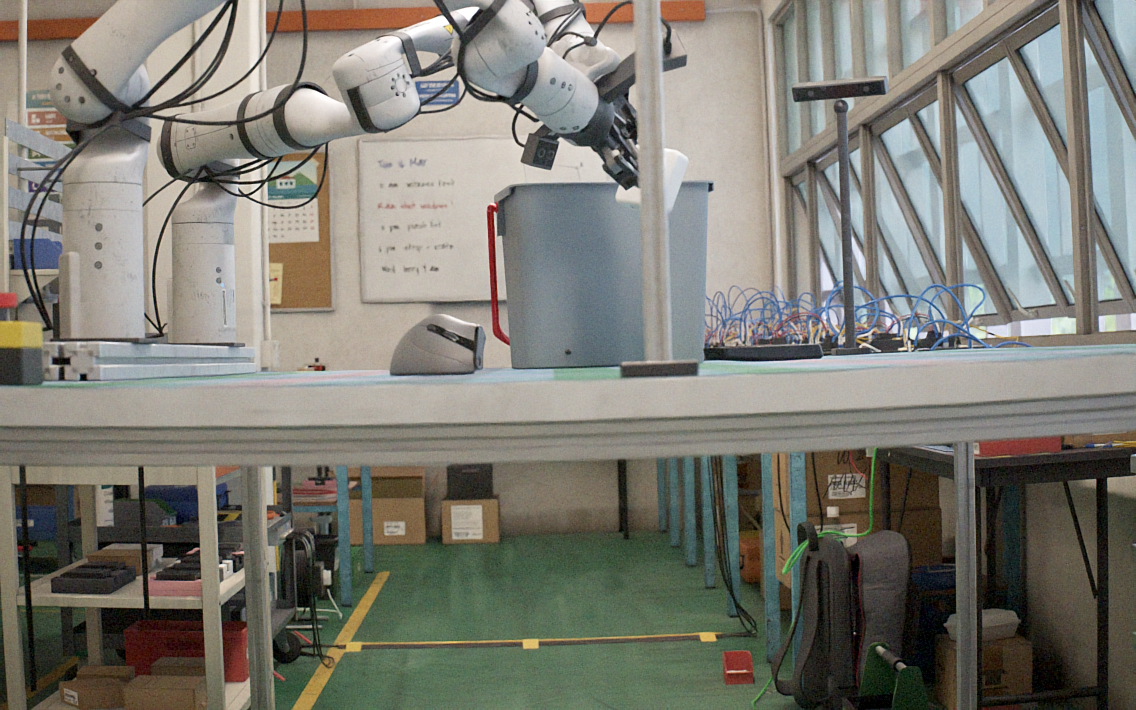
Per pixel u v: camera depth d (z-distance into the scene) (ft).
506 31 7.106
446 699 16.580
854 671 14.831
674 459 29.621
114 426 4.912
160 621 15.692
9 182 33.098
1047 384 4.936
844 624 14.851
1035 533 16.051
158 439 4.940
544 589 24.623
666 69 7.597
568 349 9.079
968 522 10.891
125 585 13.854
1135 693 13.121
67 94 6.950
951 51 19.606
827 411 4.930
